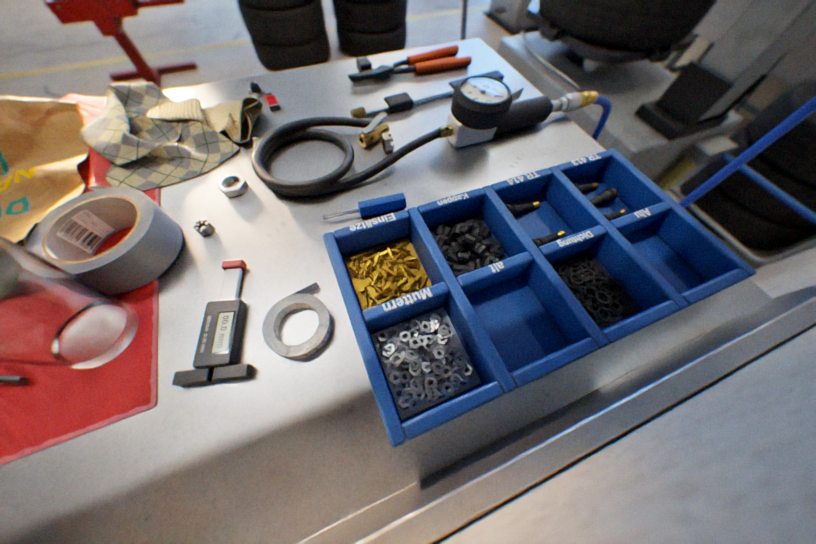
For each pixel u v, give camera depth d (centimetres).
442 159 39.9
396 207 33.8
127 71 205.7
